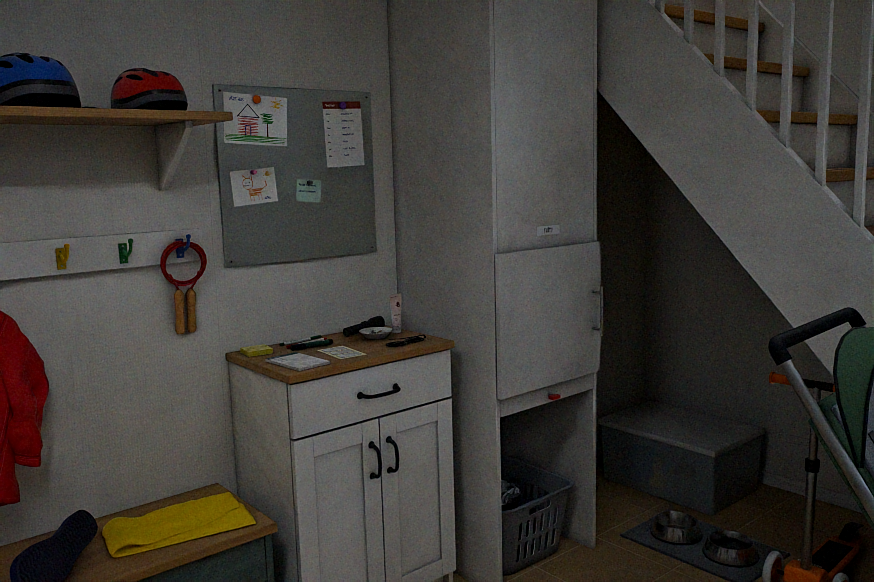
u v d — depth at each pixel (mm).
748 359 3375
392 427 2330
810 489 2429
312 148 2483
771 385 3308
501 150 2350
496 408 2444
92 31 2042
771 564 2511
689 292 3559
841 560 2586
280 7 2380
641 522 3048
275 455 2202
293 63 2426
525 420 3033
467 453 2576
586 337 2668
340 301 2624
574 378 2679
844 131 2872
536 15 2391
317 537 2193
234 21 2289
